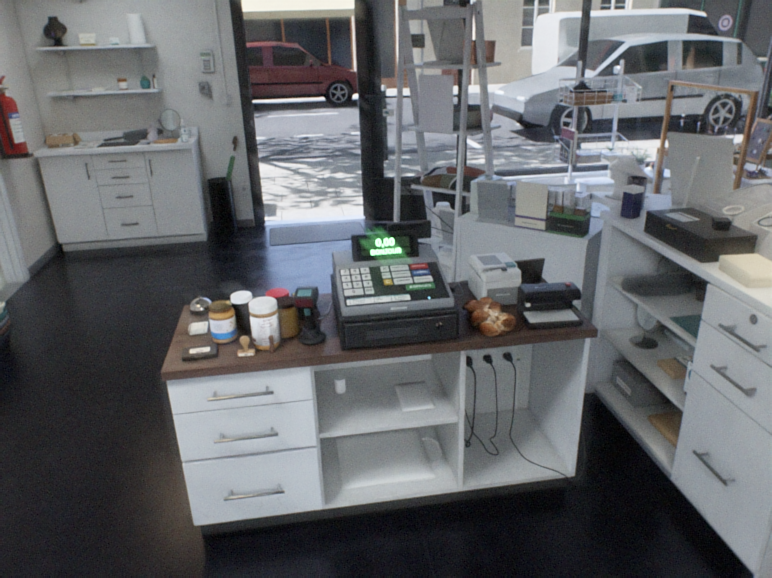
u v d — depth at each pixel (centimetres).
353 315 191.7
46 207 506.4
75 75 502.4
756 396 179.9
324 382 236.9
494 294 217.4
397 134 323.6
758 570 187.3
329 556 209.0
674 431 247.8
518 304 210.9
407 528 219.7
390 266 207.8
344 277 202.5
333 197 662.4
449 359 218.7
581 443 261.5
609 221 257.5
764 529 181.3
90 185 496.6
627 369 274.0
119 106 516.2
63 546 216.6
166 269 471.8
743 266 188.4
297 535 218.2
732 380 183.7
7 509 234.5
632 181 260.2
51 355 348.2
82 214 504.3
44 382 320.9
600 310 274.5
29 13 481.2
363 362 247.3
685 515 221.7
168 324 381.4
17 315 400.5
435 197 558.1
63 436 276.7
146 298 420.4
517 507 227.8
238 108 531.2
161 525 224.5
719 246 203.0
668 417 256.6
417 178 341.8
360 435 252.0
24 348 357.1
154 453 263.5
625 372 271.8
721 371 188.5
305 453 204.8
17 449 268.8
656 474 242.2
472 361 250.0
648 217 233.0
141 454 263.1
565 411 228.2
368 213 575.8
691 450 213.4
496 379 260.2
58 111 510.6
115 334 370.6
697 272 203.0
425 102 317.8
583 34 555.8
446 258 359.1
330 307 223.9
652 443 244.6
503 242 296.3
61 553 213.6
